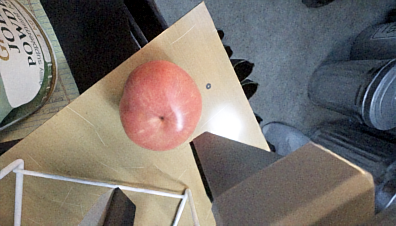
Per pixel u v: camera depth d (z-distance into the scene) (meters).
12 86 0.165
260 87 1.204
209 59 0.201
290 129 1.204
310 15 1.105
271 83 1.210
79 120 0.196
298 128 1.389
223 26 1.025
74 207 0.231
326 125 1.371
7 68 0.156
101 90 0.190
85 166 0.215
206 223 0.290
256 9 1.030
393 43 1.007
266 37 1.097
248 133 0.246
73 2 0.216
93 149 0.210
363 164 1.014
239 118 0.235
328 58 1.232
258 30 1.073
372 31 1.138
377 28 1.123
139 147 0.221
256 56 1.125
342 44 1.217
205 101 0.218
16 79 0.168
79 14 0.224
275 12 1.057
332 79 1.095
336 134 1.250
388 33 1.041
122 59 0.257
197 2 0.958
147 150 0.224
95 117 0.198
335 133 1.260
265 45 1.113
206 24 0.188
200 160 0.053
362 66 0.972
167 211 0.265
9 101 0.167
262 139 0.255
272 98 1.252
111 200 0.065
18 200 0.206
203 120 0.226
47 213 0.227
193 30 0.188
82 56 0.241
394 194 0.847
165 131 0.141
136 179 0.236
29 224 0.227
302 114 1.350
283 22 1.087
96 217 0.058
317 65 1.233
